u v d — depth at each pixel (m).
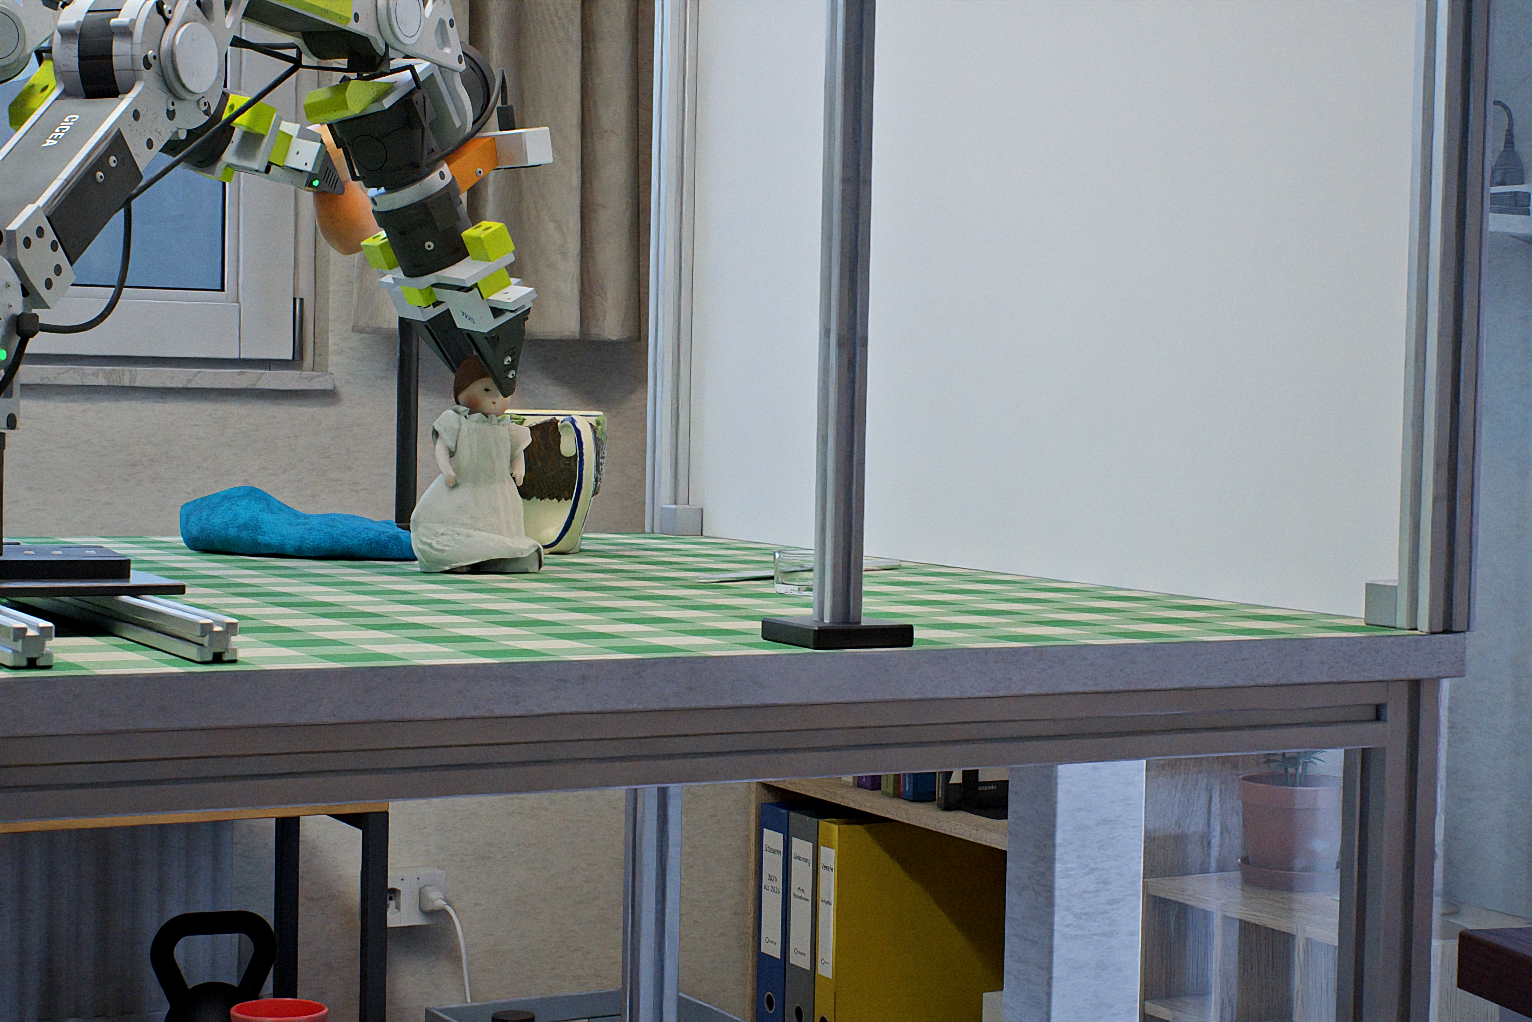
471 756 1.333
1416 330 1.601
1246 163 1.786
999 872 3.716
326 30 1.798
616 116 3.532
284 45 1.870
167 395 3.393
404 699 1.295
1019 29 2.019
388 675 1.290
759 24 2.374
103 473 3.360
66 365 3.381
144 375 3.348
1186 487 1.843
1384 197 1.669
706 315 2.464
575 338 3.479
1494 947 1.744
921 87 2.140
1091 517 1.940
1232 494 1.800
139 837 3.303
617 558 2.125
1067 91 1.965
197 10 1.614
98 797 1.238
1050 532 1.985
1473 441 1.601
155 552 2.079
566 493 2.159
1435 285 1.586
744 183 2.399
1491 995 1.747
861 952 3.617
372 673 1.287
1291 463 1.747
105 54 1.587
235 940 3.470
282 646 1.370
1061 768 2.096
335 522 2.048
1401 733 1.598
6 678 1.208
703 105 2.468
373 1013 3.094
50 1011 3.264
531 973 3.671
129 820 2.948
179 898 3.336
